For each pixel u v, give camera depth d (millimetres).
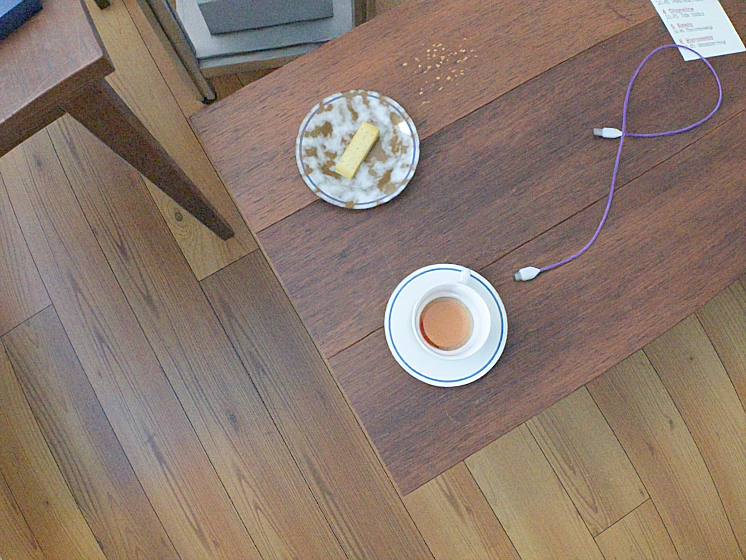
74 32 440
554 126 720
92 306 1129
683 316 679
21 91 432
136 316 1125
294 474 1074
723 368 1101
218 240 1150
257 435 1087
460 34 741
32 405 1097
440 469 652
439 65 734
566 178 708
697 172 709
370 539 1054
